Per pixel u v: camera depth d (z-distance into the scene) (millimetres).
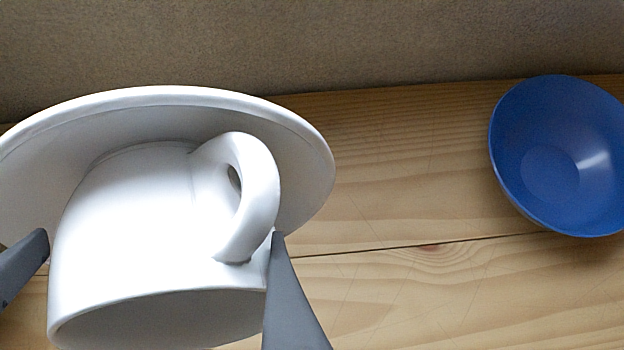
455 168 505
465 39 488
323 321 444
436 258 467
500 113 469
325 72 521
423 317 445
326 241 475
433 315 446
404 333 439
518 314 445
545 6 447
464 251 470
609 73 566
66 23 408
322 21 446
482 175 502
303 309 120
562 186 487
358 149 514
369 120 528
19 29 405
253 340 437
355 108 534
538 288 454
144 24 424
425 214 485
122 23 419
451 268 463
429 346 434
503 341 435
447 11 447
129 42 443
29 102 510
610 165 478
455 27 469
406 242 474
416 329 441
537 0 439
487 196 492
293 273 138
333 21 448
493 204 489
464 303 450
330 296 453
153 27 429
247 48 472
